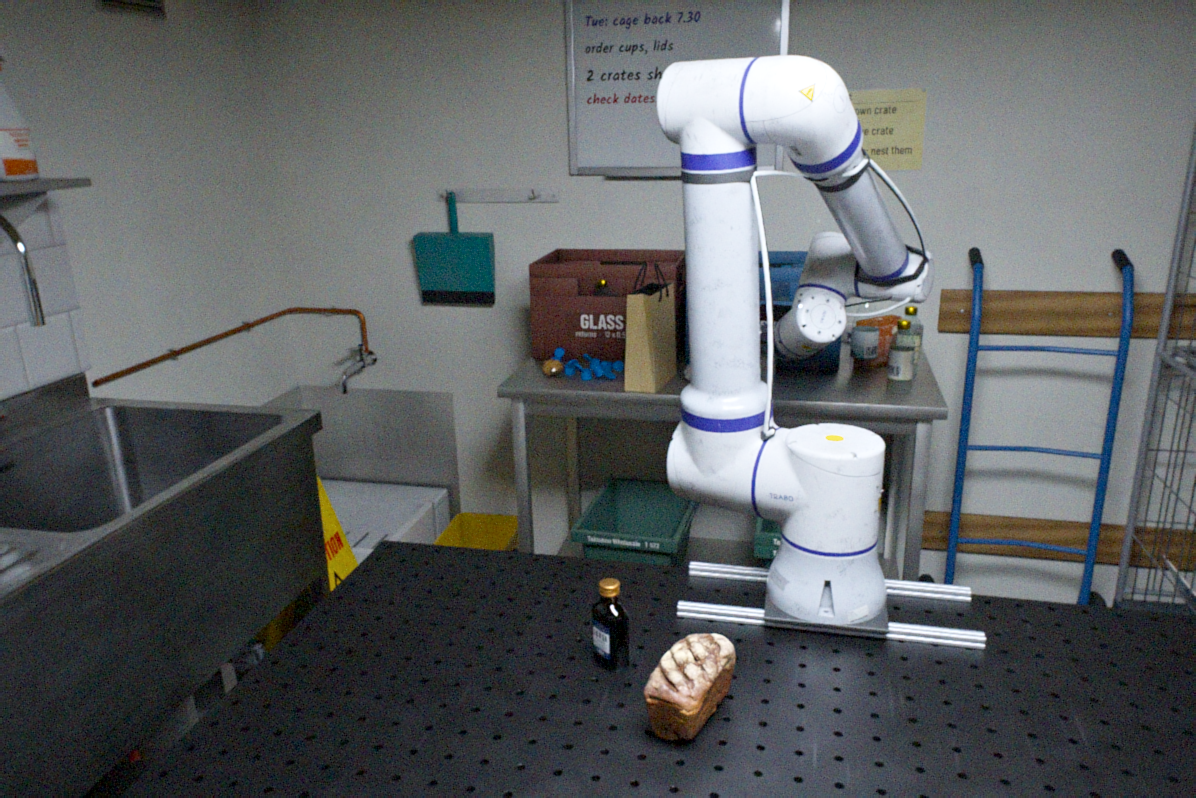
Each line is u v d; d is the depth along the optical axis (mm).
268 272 2922
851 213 1491
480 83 2684
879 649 1449
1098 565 2708
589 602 1603
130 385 2356
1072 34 2320
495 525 3061
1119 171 2388
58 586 1373
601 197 2706
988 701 1320
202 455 2135
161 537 1593
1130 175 2386
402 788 1172
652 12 2510
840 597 1466
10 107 1811
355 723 1298
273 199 2931
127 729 1539
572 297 2445
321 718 1311
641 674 1395
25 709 1335
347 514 3064
